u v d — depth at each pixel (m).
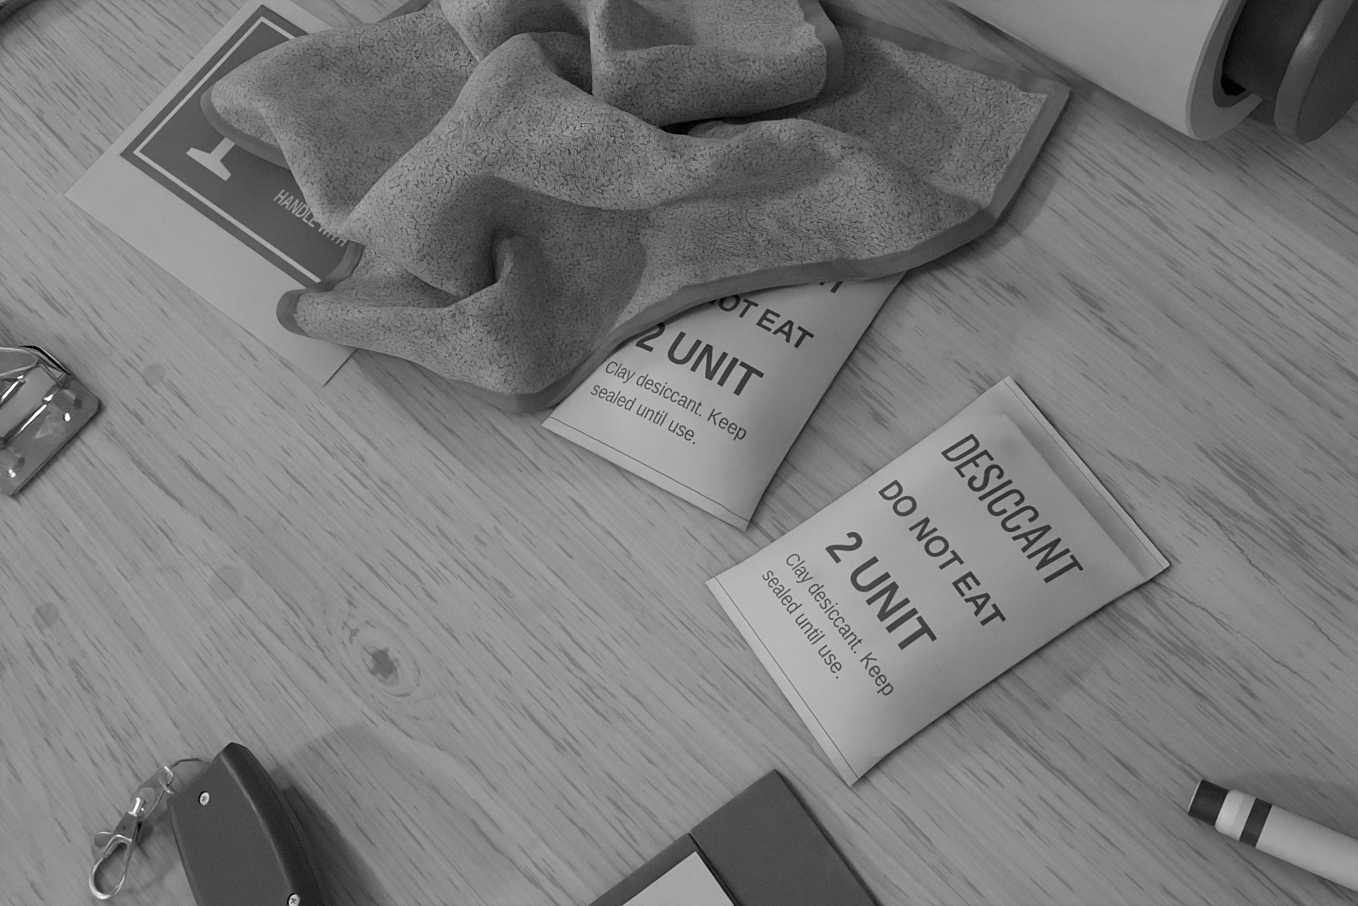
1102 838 0.506
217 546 0.593
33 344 0.637
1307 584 0.522
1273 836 0.487
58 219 0.656
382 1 0.667
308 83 0.629
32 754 0.576
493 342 0.574
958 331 0.573
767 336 0.569
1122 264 0.572
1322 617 0.518
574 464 0.580
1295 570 0.525
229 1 0.681
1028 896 0.504
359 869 0.542
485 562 0.573
